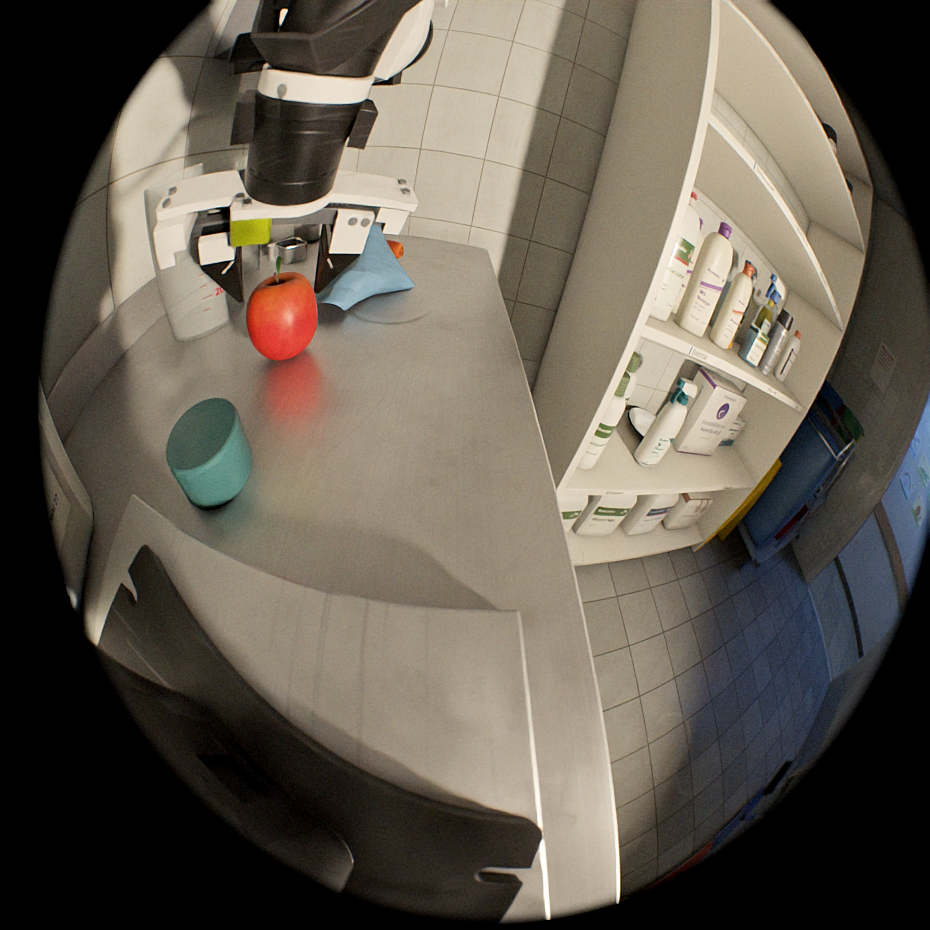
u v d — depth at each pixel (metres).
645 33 0.230
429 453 0.155
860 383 0.701
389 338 0.233
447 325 0.274
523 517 0.139
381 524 0.118
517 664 0.078
